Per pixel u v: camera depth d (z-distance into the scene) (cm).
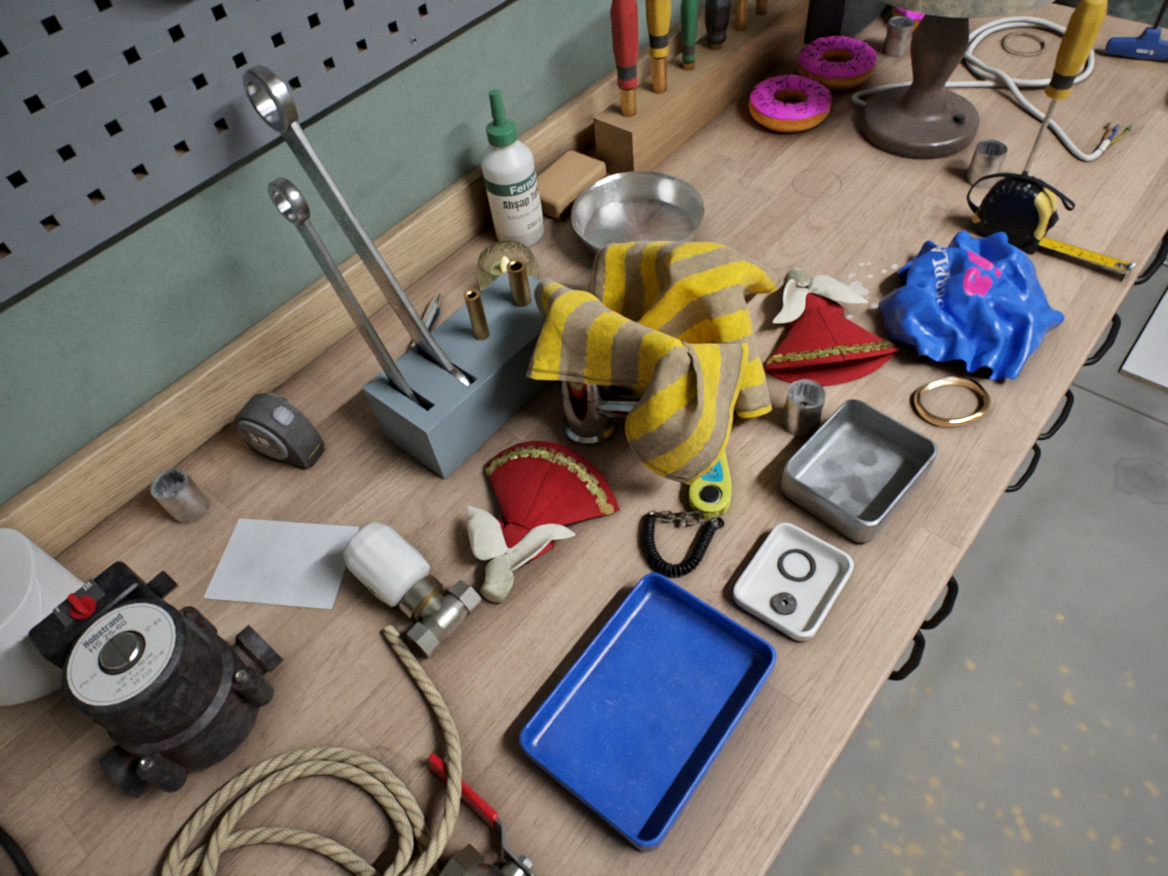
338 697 62.9
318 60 69.8
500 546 66.9
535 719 58.2
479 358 74.3
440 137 87.6
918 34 92.8
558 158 102.0
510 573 65.9
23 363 64.8
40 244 59.6
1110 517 163.0
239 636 61.6
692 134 105.6
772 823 54.7
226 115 65.8
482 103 90.0
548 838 55.4
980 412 73.3
